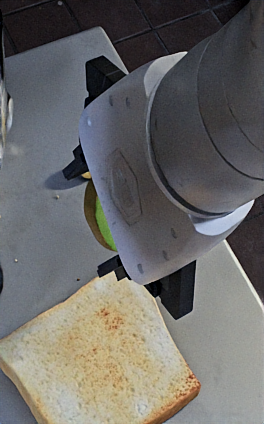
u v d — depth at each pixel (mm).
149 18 2238
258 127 446
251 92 440
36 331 694
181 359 696
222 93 458
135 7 2251
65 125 818
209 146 482
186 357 715
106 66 626
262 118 442
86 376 680
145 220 577
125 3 2254
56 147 805
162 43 2203
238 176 487
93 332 699
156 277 596
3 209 765
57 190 781
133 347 696
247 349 724
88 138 614
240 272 761
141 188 569
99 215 673
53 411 663
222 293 748
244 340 728
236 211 551
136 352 695
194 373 708
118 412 668
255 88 437
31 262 742
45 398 667
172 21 2243
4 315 715
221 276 756
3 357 679
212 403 697
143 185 566
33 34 2166
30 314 718
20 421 672
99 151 604
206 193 509
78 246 755
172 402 677
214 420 690
